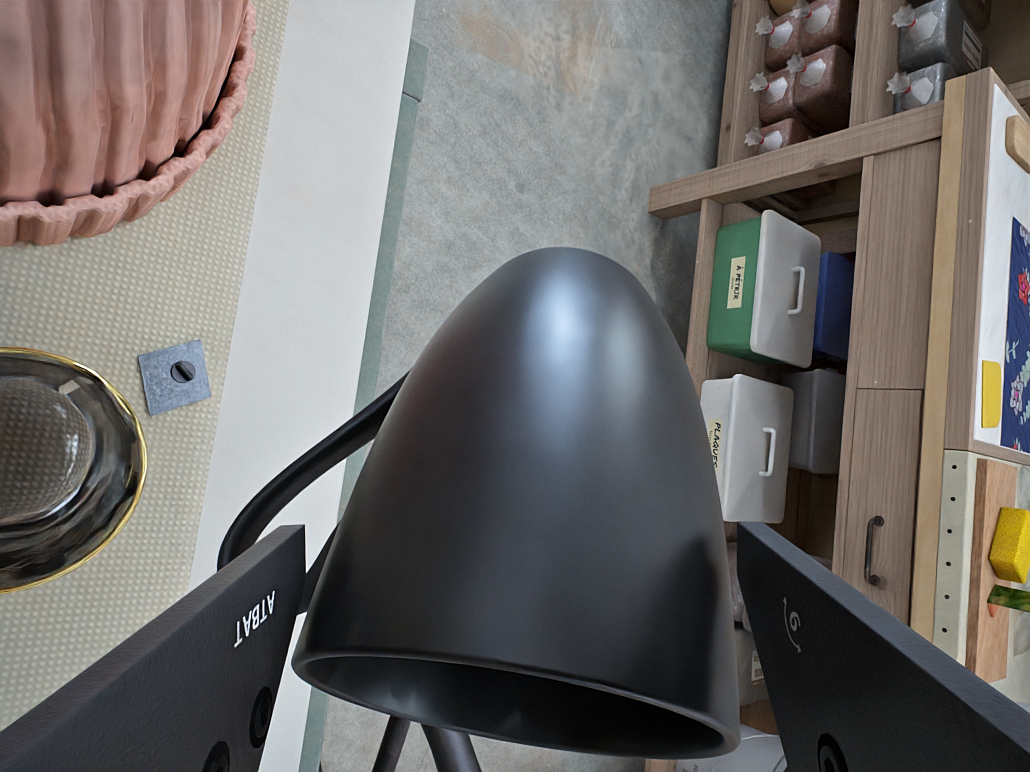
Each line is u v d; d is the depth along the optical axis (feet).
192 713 0.257
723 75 6.760
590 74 5.579
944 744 0.200
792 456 5.939
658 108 6.126
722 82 6.749
